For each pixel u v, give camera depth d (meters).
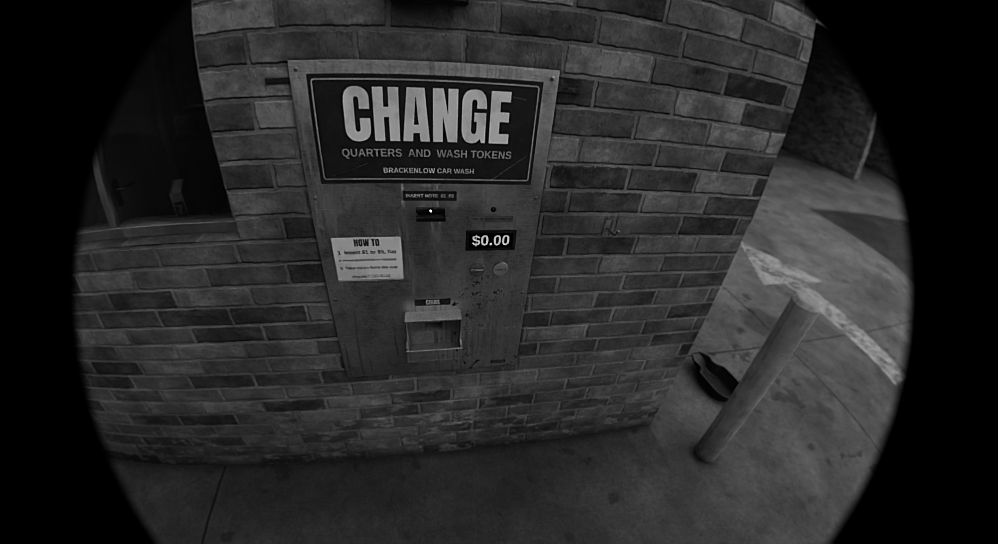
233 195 0.930
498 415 1.668
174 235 1.003
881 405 2.098
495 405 1.622
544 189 1.081
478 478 1.662
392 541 1.403
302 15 0.737
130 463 1.466
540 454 1.785
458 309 1.273
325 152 0.912
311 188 0.957
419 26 0.796
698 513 1.561
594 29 0.856
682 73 0.947
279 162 0.909
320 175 0.942
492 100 0.912
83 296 0.983
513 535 1.463
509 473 1.692
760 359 1.428
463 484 1.632
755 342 2.607
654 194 1.152
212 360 1.224
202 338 1.165
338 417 1.497
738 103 1.018
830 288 3.392
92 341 1.082
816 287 3.380
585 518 1.536
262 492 1.497
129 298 1.029
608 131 1.013
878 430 1.920
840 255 4.119
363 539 1.397
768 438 1.909
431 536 1.435
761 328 2.755
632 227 1.210
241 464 1.586
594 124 0.995
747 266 3.607
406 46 0.815
